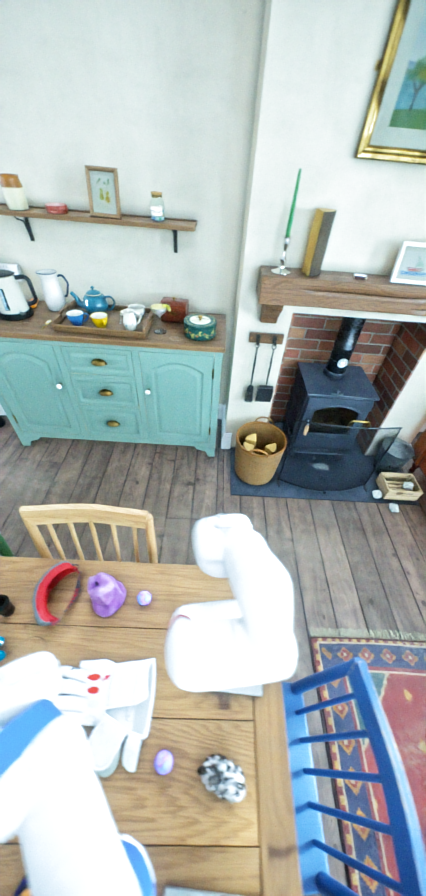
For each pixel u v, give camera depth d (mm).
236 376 1938
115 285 1896
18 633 799
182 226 1532
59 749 362
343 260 1474
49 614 785
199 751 670
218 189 1565
